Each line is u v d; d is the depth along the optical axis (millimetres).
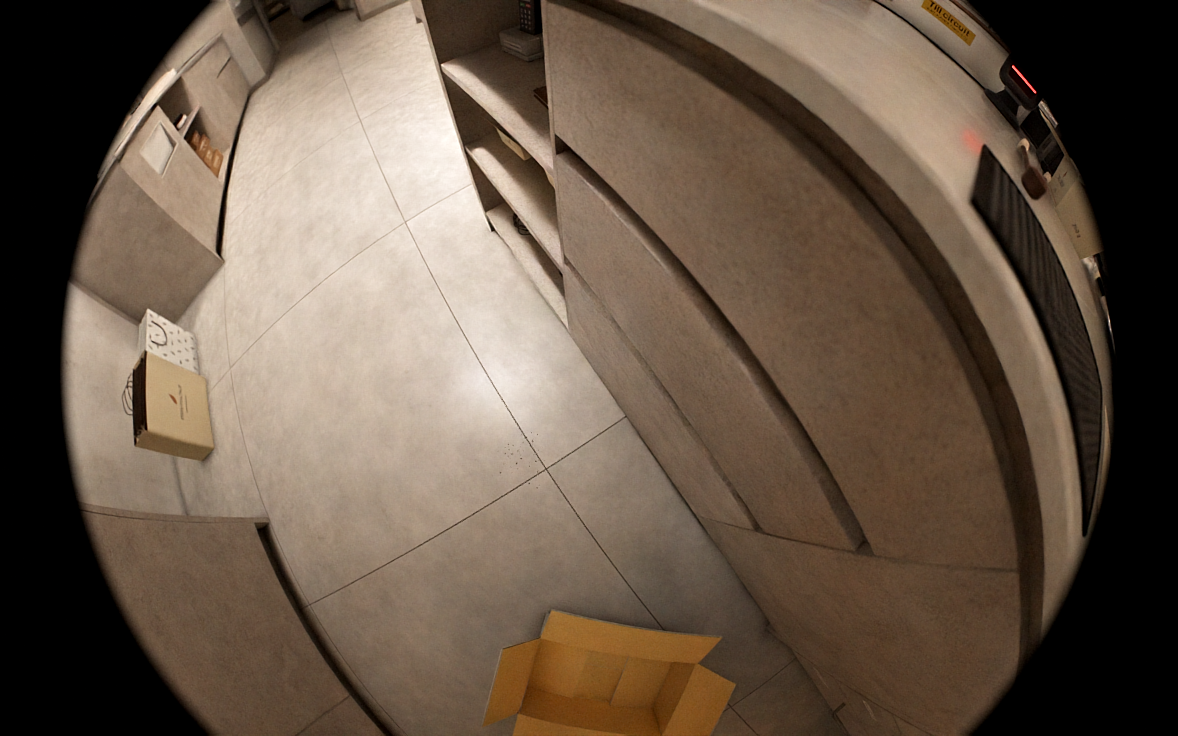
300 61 1736
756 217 189
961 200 68
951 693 120
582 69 223
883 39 122
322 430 905
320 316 1003
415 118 1269
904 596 195
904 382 146
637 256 356
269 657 453
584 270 524
